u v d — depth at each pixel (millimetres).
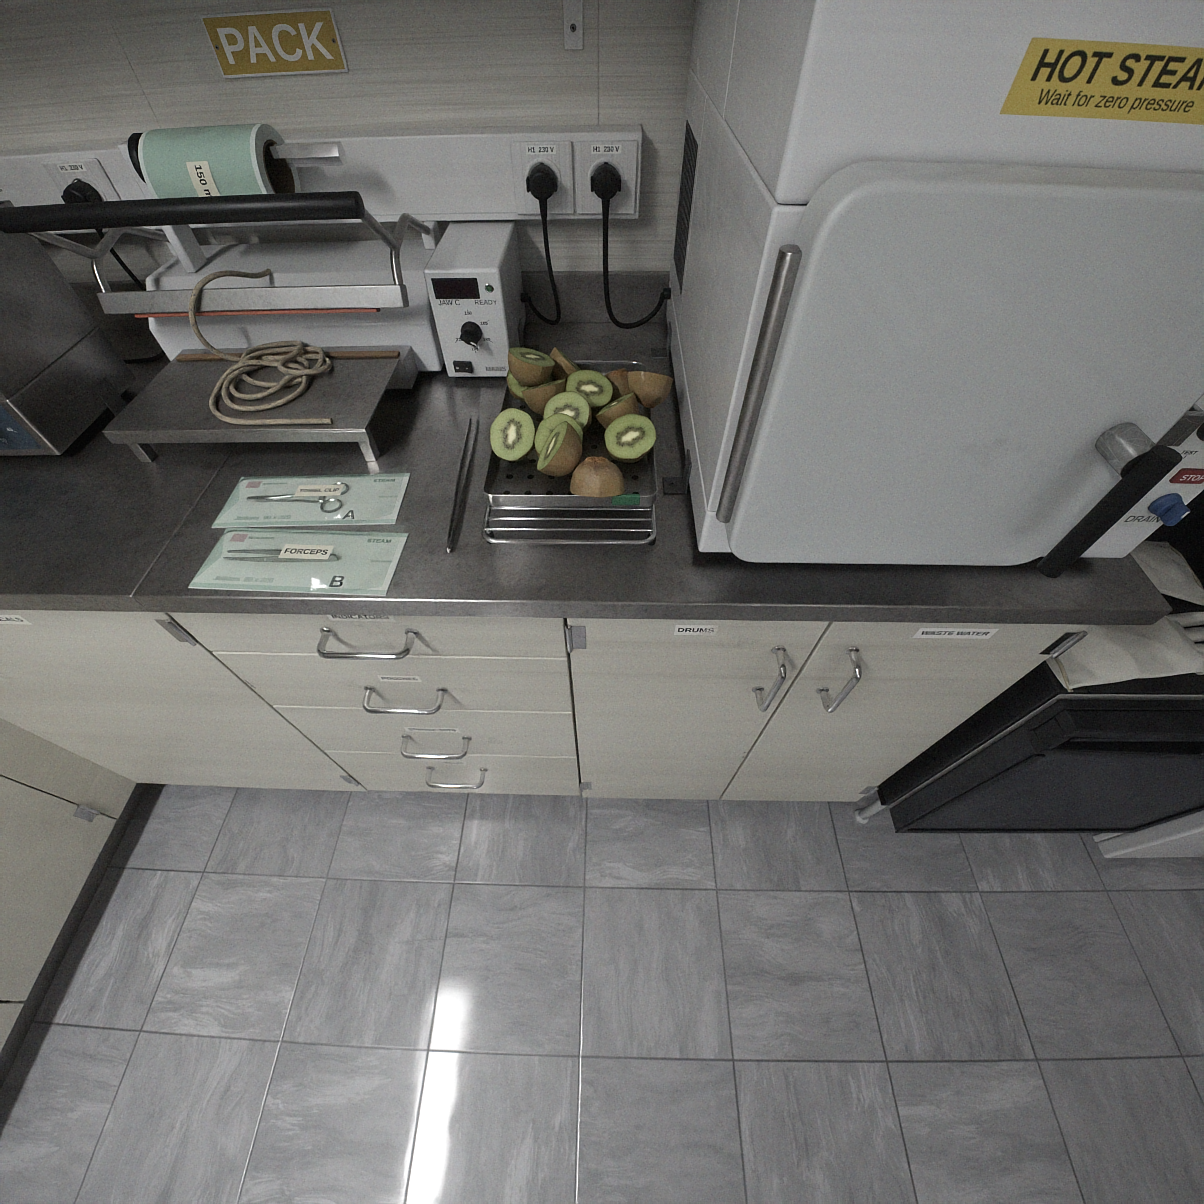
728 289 421
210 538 596
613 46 634
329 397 667
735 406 412
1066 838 1231
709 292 500
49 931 1015
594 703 805
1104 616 531
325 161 636
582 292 859
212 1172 903
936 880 1184
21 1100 957
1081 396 347
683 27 618
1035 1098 951
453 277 665
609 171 674
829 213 273
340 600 541
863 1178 894
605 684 754
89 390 712
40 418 648
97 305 884
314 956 1109
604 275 779
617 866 1214
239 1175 901
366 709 757
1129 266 282
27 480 666
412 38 631
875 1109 950
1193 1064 969
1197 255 276
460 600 538
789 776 1054
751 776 1058
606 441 587
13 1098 958
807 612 538
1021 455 387
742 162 377
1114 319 306
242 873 1209
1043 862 1201
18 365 619
